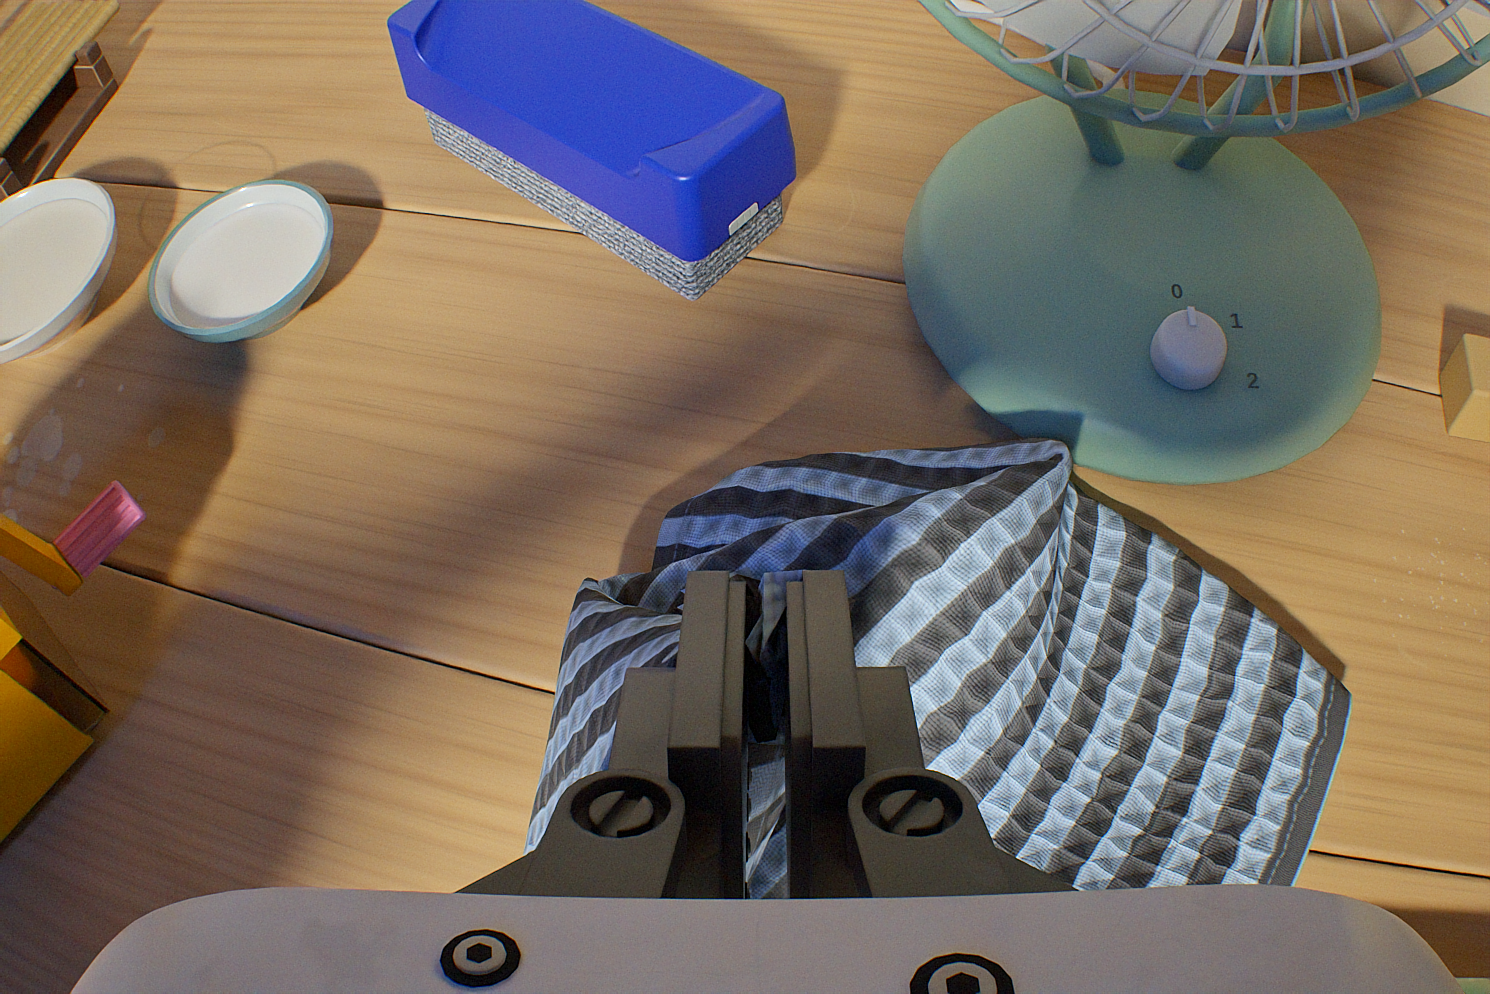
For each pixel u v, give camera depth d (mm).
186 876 308
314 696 336
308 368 398
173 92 490
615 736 132
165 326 415
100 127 484
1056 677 314
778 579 151
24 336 381
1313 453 355
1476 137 427
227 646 345
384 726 330
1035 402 346
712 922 77
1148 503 350
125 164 467
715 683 127
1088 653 322
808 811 121
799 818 121
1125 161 379
